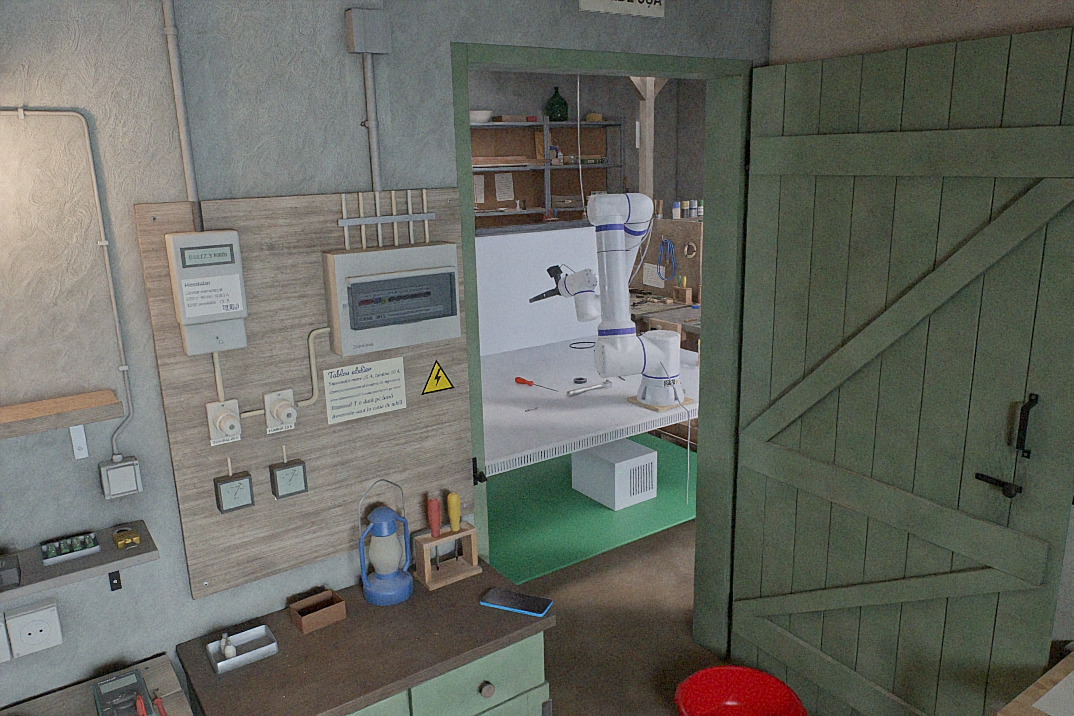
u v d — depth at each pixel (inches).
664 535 154.32
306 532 74.17
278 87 65.99
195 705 68.76
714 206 103.35
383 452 77.22
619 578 139.26
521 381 146.66
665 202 390.68
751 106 98.25
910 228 81.41
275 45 65.24
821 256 91.01
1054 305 71.08
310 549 74.73
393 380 76.36
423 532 82.45
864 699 94.59
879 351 85.64
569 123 341.22
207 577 69.61
